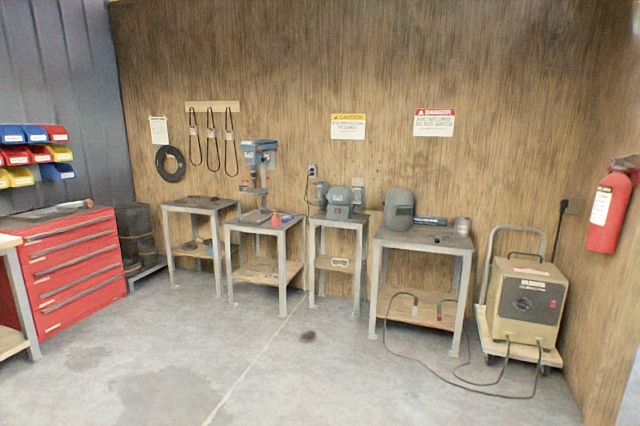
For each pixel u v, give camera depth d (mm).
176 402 1976
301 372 2229
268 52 2885
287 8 2743
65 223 2545
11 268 2121
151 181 3661
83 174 3216
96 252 2773
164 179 3513
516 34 2292
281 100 2953
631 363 1713
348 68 2703
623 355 1716
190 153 3342
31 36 2705
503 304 2166
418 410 1943
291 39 2794
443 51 2458
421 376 2209
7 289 2421
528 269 2174
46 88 2839
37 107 2794
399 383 2146
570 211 2242
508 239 2629
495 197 2585
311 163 3006
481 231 2679
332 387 2105
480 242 2702
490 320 2292
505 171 2519
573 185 2362
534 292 2087
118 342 2512
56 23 2870
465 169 2605
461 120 2531
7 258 2101
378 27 2559
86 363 2288
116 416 1877
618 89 1892
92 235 2730
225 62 3037
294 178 3097
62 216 2603
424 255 2877
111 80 3398
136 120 3523
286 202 3185
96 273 2791
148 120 3473
